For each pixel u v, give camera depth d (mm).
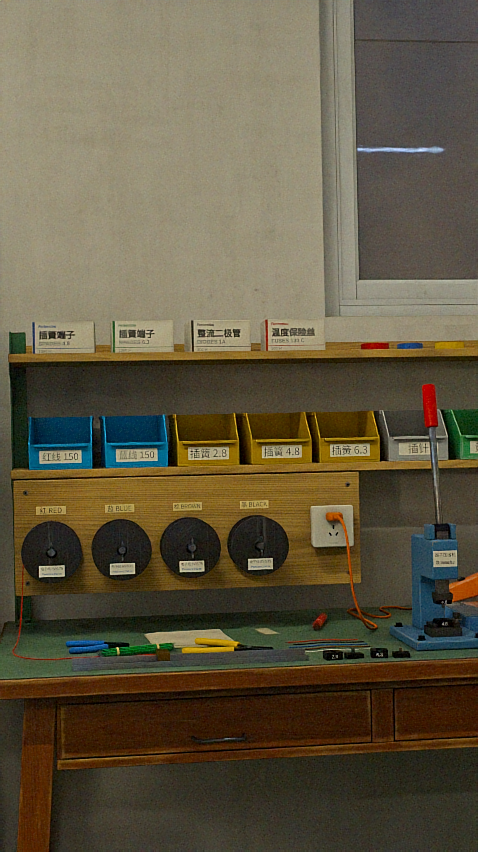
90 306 2901
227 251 2943
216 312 2939
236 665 2264
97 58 2904
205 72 2937
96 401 2903
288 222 2962
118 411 2909
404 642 2449
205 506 2664
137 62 2916
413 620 2545
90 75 2902
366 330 2986
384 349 2736
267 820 2954
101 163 2905
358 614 2837
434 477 2457
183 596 2928
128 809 2911
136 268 2915
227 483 2670
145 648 2385
